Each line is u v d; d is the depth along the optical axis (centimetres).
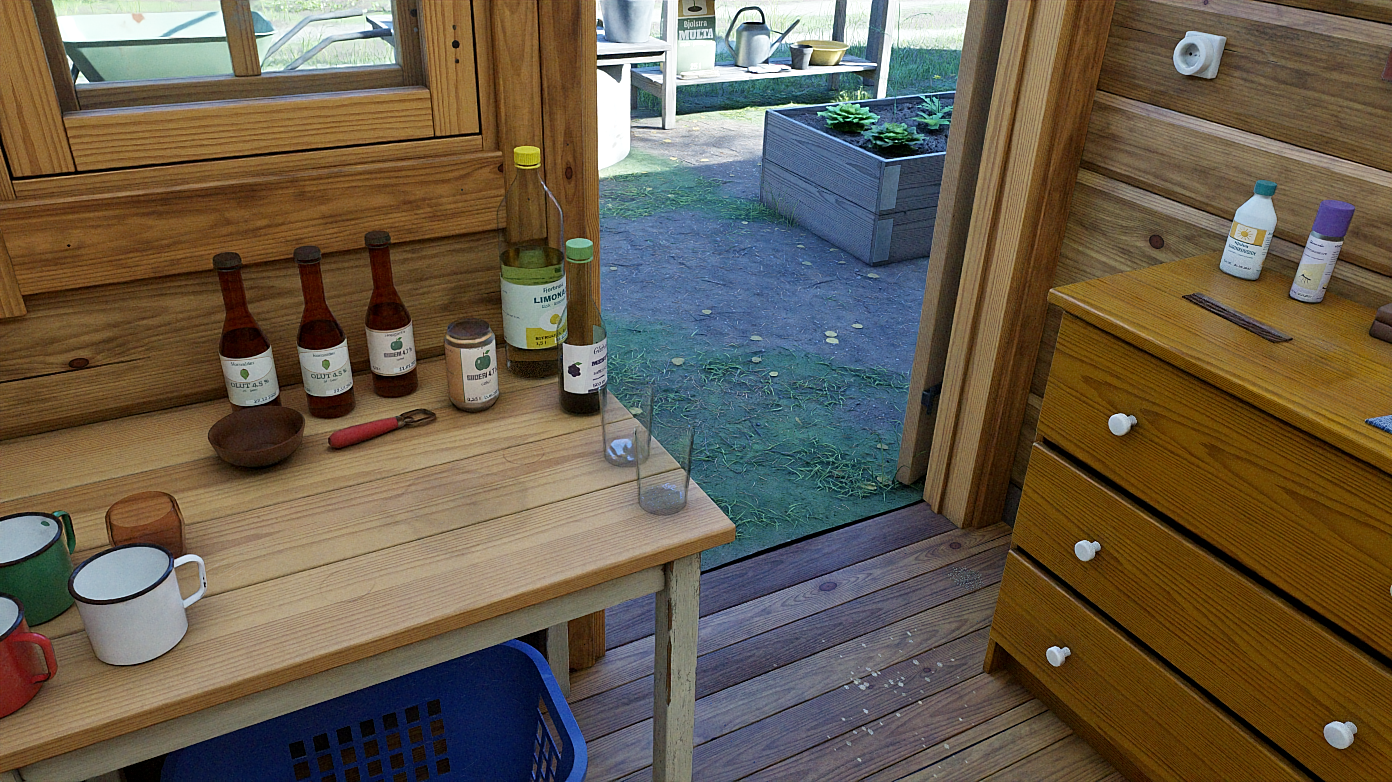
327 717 155.4
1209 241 180.1
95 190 120.7
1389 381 135.4
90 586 97.2
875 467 262.6
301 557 110.7
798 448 269.3
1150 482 151.7
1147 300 156.5
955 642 206.2
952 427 233.1
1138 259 194.0
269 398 132.4
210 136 124.2
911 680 196.5
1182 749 157.0
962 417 231.1
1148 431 150.1
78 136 117.4
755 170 489.2
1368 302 158.3
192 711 93.9
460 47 134.1
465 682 164.4
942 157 377.2
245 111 124.9
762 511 243.3
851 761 178.7
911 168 372.1
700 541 117.0
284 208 130.7
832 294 359.6
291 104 127.1
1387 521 122.0
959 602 217.1
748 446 269.3
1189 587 149.5
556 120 143.2
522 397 143.3
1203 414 141.3
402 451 129.9
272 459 122.7
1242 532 139.7
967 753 181.3
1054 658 172.9
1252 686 143.5
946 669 199.4
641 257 385.0
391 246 141.8
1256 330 147.5
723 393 293.7
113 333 129.0
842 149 385.5
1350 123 155.1
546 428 136.2
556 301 143.4
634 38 461.3
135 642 94.5
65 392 129.3
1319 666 133.8
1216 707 150.9
